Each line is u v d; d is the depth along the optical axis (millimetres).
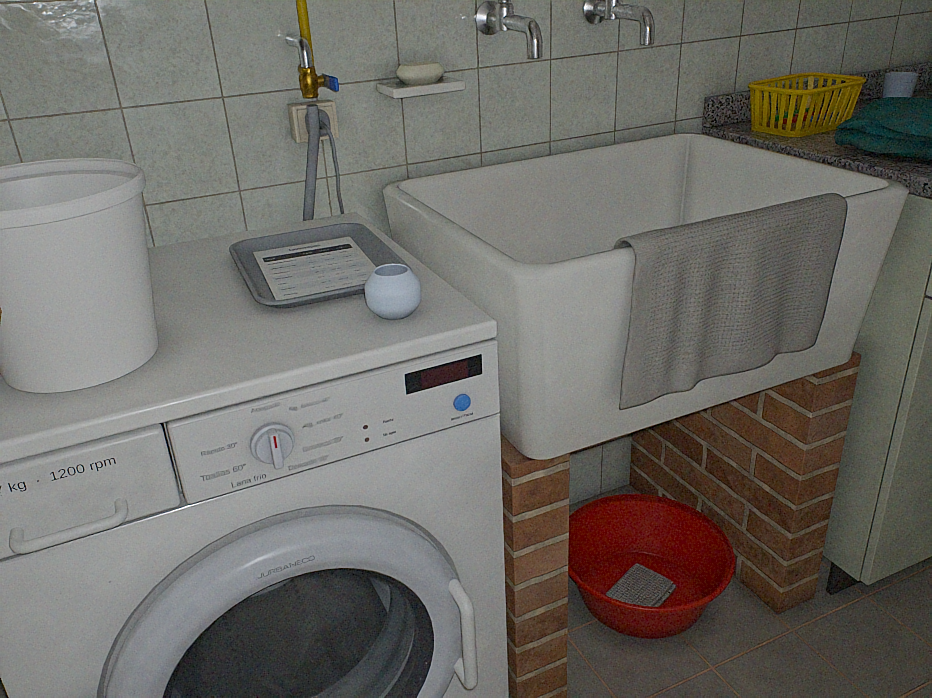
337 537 924
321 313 990
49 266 767
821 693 1466
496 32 1414
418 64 1328
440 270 1252
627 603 1504
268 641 1365
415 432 958
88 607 866
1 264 756
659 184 1649
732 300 1154
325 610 1394
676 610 1490
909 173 1301
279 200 1368
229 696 1248
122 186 794
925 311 1327
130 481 826
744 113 1707
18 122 1163
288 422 878
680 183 1671
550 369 1081
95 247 787
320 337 928
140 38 1187
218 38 1231
